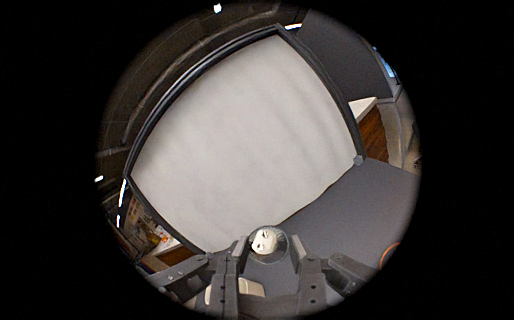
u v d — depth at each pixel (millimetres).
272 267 315
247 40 269
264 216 501
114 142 1573
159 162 406
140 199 400
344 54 494
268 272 301
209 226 512
